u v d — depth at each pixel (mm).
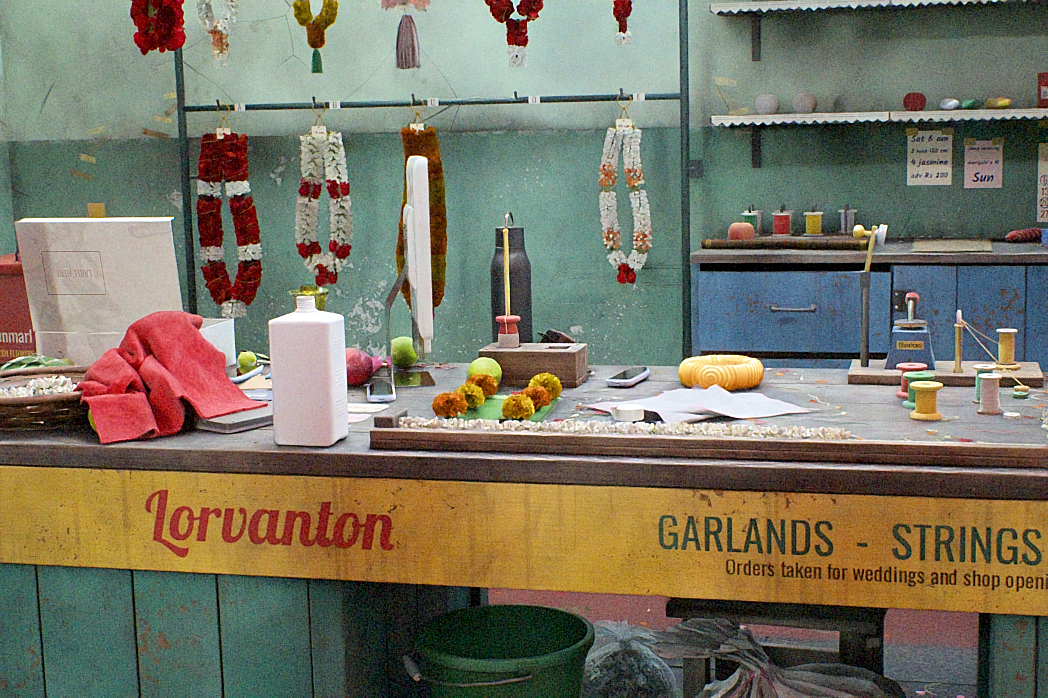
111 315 2844
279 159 4917
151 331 2453
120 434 2321
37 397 2371
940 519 2023
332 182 4616
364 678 2405
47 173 5116
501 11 4440
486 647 2616
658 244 4671
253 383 2765
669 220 4652
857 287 4077
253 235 4721
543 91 4684
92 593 2366
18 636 2409
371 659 2434
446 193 4804
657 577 2126
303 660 2299
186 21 4922
